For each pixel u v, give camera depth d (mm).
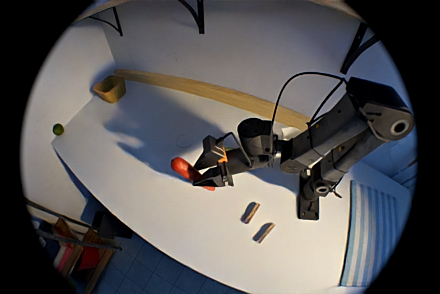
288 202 476
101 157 562
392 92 154
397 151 431
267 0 323
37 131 511
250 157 377
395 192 459
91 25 536
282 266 370
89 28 537
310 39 365
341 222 425
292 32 376
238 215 459
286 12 331
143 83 835
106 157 562
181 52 622
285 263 374
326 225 426
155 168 540
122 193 486
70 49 508
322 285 320
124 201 471
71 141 612
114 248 1025
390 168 507
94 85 779
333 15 266
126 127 646
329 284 318
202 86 694
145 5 453
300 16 321
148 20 519
